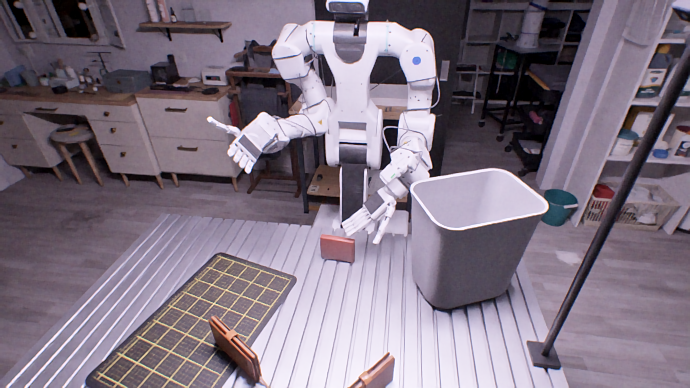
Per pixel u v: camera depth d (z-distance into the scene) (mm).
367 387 710
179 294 1002
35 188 2935
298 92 2477
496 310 965
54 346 877
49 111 2592
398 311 952
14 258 2266
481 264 867
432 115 1306
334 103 1414
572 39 3981
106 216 2617
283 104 2572
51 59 2880
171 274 1081
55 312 1923
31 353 863
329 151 1430
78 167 3217
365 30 1145
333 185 2598
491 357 844
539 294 1997
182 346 870
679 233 2420
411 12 2254
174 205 2724
